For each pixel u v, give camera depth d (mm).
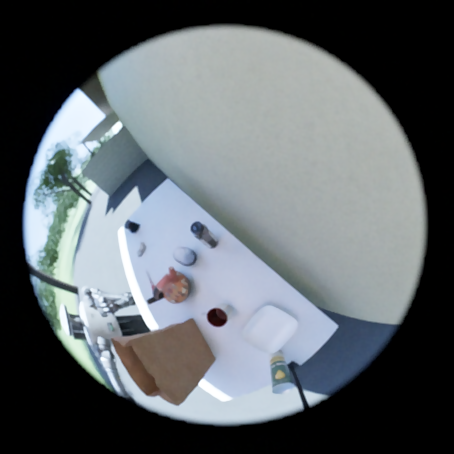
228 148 259
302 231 274
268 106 106
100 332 229
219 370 272
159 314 471
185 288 440
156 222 776
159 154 1087
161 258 630
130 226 737
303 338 279
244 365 273
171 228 711
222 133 225
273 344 298
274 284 438
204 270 542
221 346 348
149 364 108
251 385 186
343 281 221
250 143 197
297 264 450
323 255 254
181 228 690
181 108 221
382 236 72
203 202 1199
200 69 81
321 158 113
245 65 55
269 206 325
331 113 54
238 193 422
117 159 2892
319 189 153
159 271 593
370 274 114
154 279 577
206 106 173
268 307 379
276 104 95
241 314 411
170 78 117
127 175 3609
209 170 457
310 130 94
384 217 61
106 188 3149
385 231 64
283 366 166
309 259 335
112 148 2467
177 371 144
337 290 275
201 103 171
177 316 454
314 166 132
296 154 143
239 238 1132
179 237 664
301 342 271
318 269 321
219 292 478
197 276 535
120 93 281
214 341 366
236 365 279
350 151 69
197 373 180
